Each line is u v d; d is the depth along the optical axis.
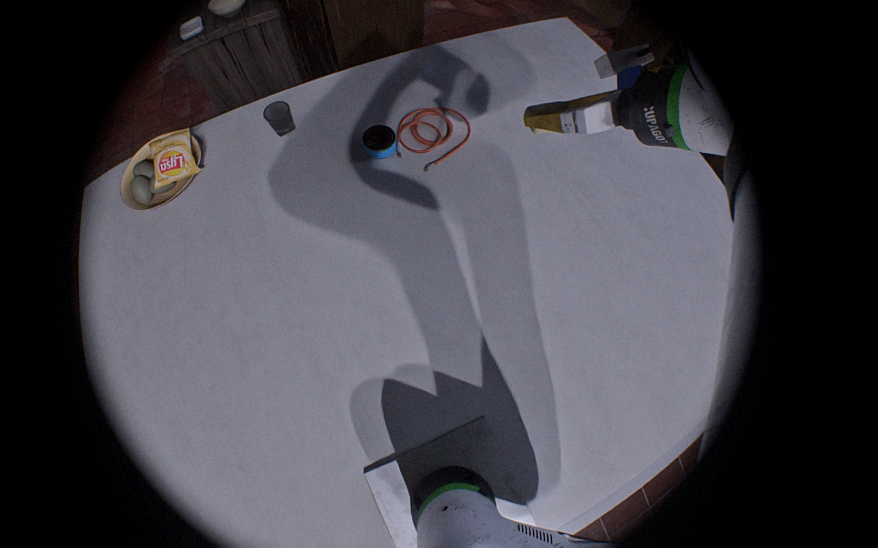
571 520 0.505
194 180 0.771
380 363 0.611
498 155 0.790
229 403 0.580
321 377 0.601
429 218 0.726
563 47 0.962
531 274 0.676
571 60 0.937
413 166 0.778
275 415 0.574
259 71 1.219
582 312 0.645
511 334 0.630
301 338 0.628
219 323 0.638
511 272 0.678
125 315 0.640
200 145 0.814
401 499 0.514
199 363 0.607
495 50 0.946
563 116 0.407
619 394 0.584
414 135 0.805
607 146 0.806
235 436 0.558
